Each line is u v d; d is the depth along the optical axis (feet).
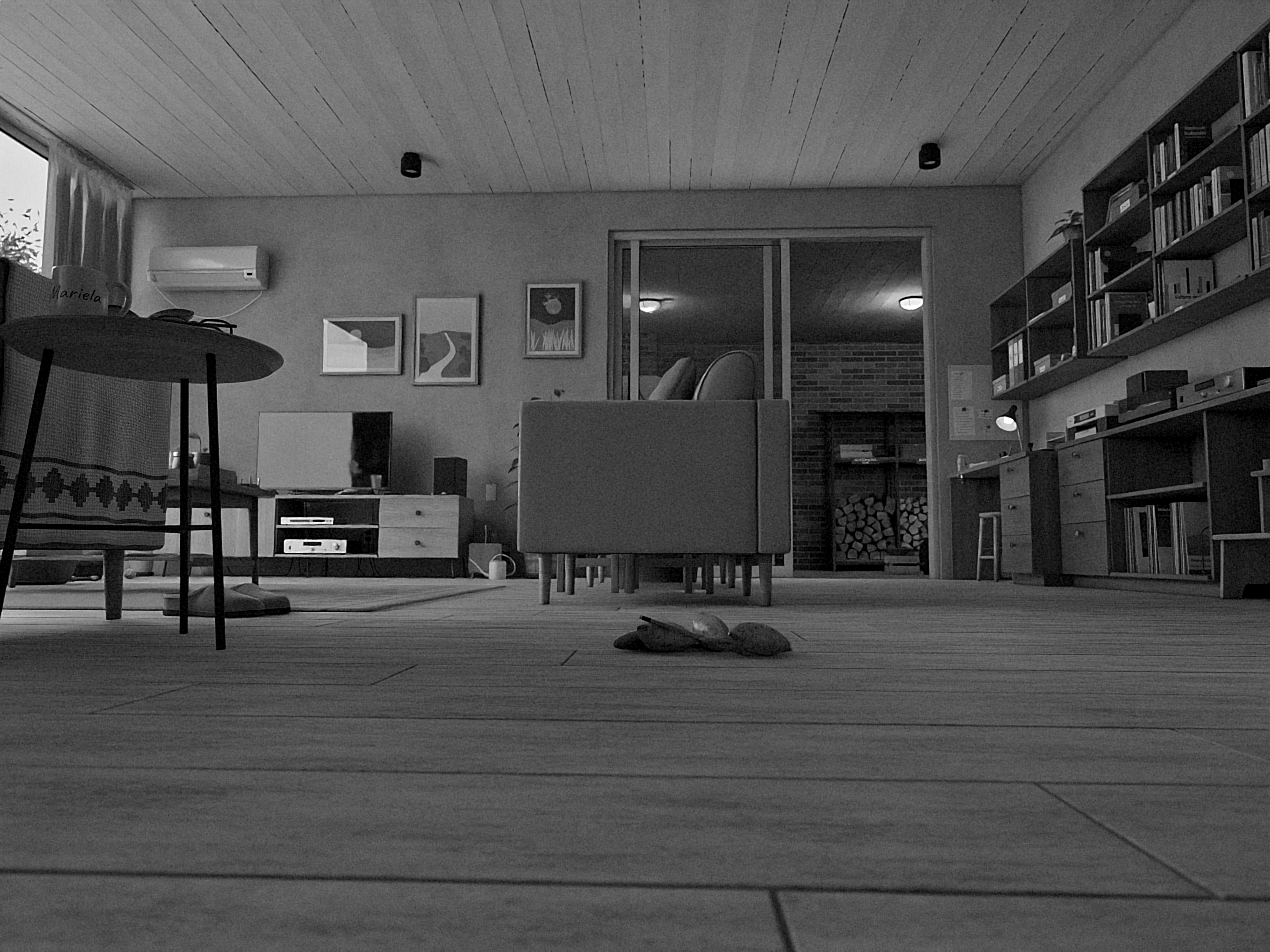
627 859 1.460
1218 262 13.392
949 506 20.384
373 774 2.019
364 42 15.244
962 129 18.260
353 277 21.548
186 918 1.216
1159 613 8.111
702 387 9.328
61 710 2.825
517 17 14.528
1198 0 13.904
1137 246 15.720
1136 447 14.025
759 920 1.219
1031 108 17.381
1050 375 17.553
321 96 17.054
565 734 2.485
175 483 10.274
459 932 1.175
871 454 32.041
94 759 2.157
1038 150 19.178
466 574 20.778
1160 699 3.145
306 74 16.274
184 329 4.527
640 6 14.218
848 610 8.338
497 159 19.745
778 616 7.448
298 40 15.205
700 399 9.308
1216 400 11.079
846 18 14.510
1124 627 6.433
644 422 8.967
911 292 27.348
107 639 5.182
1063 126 18.131
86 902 1.271
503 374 21.158
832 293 27.479
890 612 8.062
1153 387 13.662
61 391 5.789
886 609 8.526
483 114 17.709
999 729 2.586
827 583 16.915
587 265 21.296
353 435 20.249
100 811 1.719
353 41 15.233
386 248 21.573
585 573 20.647
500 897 1.296
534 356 21.070
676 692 3.256
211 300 21.669
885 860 1.461
